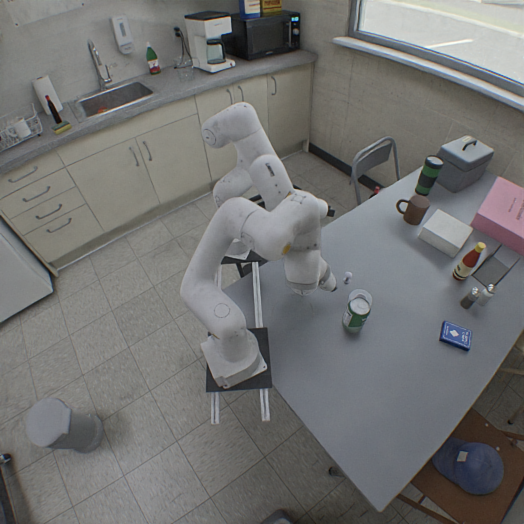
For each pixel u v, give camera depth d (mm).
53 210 1676
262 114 2217
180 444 1300
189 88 1722
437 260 1021
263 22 1851
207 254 612
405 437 672
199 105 1860
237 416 1381
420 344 828
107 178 1784
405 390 747
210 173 2279
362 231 1125
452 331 826
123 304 1811
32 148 1383
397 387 754
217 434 1329
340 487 1159
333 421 711
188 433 1333
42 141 1423
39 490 1125
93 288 1897
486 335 827
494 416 1280
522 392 1335
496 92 1237
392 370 785
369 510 1087
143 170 1910
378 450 658
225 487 1179
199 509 1119
